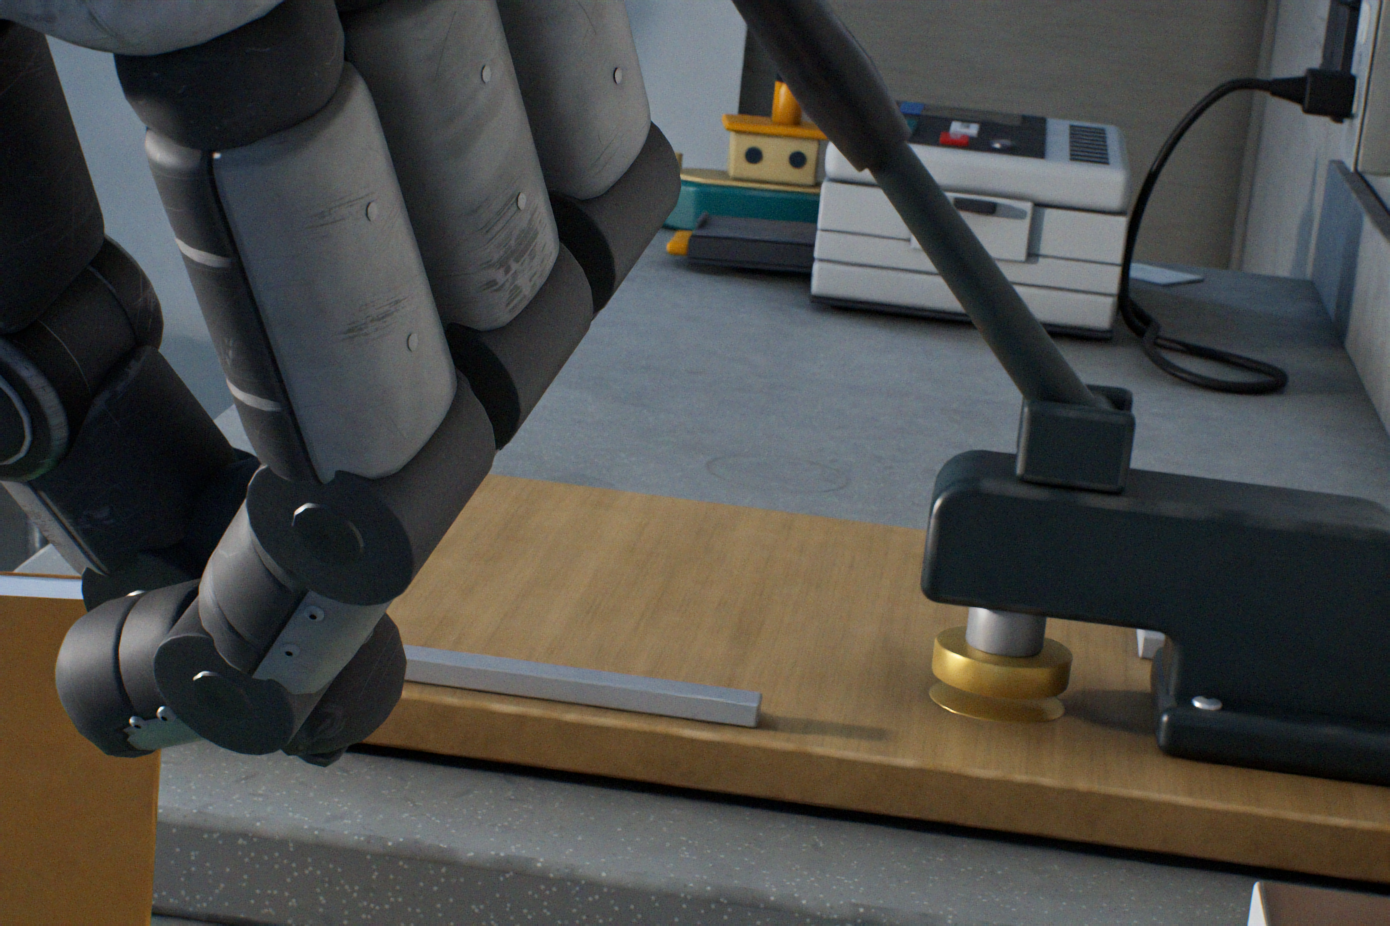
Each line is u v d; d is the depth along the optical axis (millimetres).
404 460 349
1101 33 2850
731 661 929
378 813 831
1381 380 1518
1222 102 2851
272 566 364
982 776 851
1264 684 883
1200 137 2861
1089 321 1625
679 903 804
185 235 332
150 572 422
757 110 2907
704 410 1372
